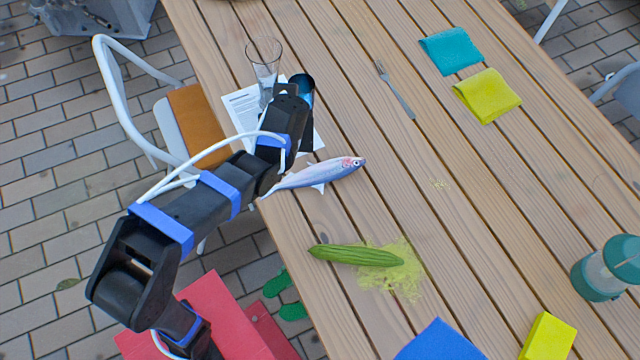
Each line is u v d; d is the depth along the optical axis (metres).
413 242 1.007
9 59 2.179
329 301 0.946
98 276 0.573
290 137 0.771
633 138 2.026
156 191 0.616
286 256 0.988
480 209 1.044
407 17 1.311
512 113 1.165
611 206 1.052
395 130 1.137
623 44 2.274
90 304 1.671
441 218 1.034
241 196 0.686
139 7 2.159
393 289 0.960
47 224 1.808
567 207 1.049
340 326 0.924
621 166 1.100
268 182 0.745
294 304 1.665
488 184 1.073
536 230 1.026
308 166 1.088
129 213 0.593
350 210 1.039
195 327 0.772
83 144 1.974
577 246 1.007
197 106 1.457
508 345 0.912
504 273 0.978
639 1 2.411
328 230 1.016
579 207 1.050
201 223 0.616
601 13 2.368
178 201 0.634
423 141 1.124
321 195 1.055
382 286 0.962
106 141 1.983
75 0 1.868
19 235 1.786
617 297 0.923
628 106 1.316
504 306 0.947
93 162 1.936
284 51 1.247
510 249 1.002
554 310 0.944
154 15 2.320
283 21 1.297
